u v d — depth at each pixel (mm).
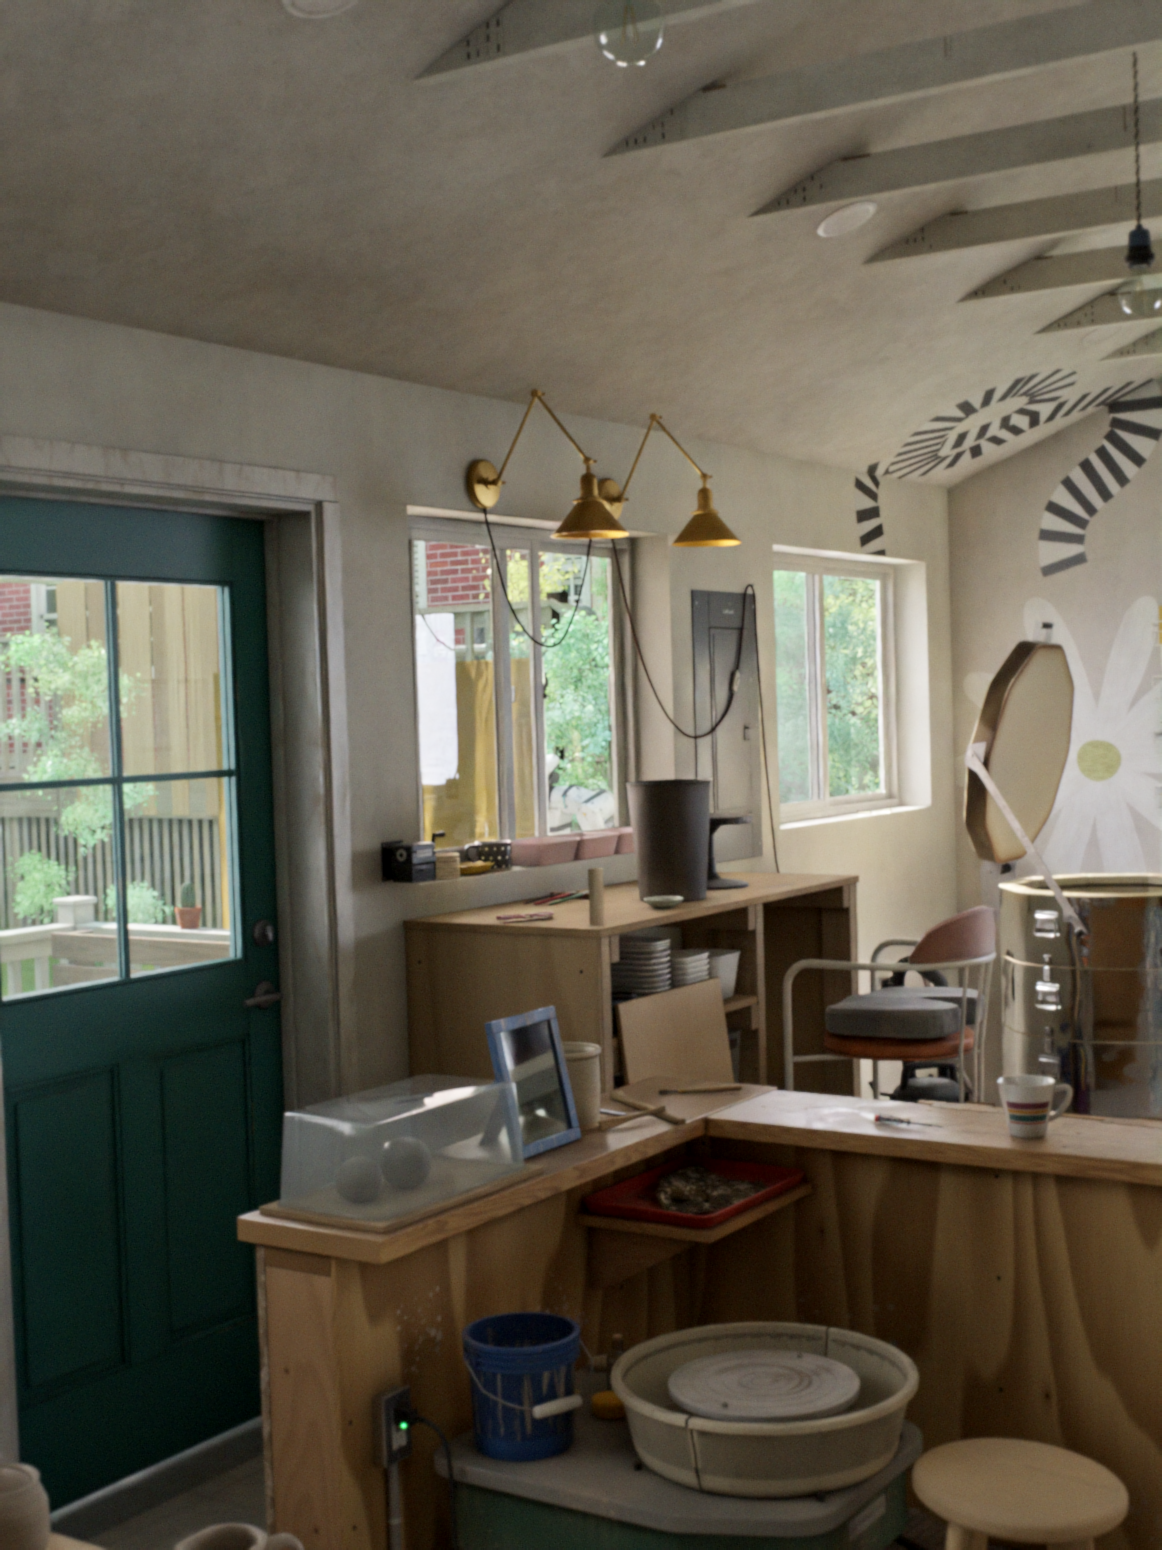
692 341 4979
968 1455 2900
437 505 4685
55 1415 3846
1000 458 7170
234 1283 4281
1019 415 6703
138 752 12547
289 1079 4399
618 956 4335
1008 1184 3546
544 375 4850
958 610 7326
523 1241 3442
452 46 3293
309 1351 3055
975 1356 3597
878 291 5099
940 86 3464
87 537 3932
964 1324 3606
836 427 6107
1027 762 6255
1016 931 6021
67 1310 3879
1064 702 6434
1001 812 6150
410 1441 3126
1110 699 7019
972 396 6297
